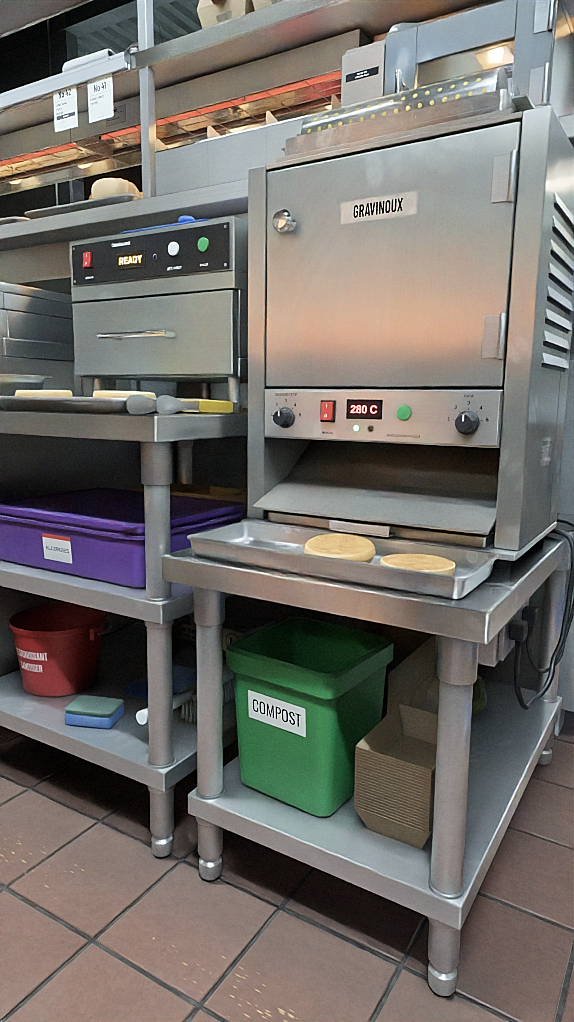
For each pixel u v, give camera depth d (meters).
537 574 0.985
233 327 1.208
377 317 0.998
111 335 1.300
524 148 0.866
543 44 1.108
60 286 2.036
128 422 1.017
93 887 1.096
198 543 0.993
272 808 1.058
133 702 1.372
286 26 1.368
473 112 0.904
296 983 0.924
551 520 1.126
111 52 1.598
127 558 1.146
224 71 1.538
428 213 0.940
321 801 1.026
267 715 1.056
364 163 0.979
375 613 0.838
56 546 1.238
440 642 0.839
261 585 0.925
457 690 0.833
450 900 0.872
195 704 1.284
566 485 1.478
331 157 1.008
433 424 0.971
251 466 1.152
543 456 1.015
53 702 1.369
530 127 0.859
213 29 1.425
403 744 1.070
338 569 0.875
